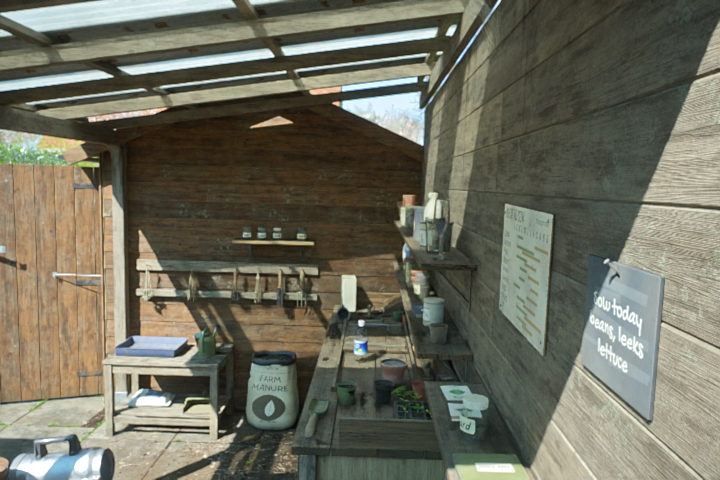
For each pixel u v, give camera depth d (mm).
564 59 1131
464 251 2265
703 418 631
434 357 1999
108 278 4492
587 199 999
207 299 4495
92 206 4611
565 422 1069
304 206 4407
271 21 2228
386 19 2220
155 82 2882
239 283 4477
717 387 608
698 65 661
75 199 4565
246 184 4392
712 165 628
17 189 4425
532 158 1337
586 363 953
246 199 4406
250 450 3905
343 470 2090
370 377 2797
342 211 4405
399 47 2842
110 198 4423
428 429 2026
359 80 3479
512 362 1471
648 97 779
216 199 4410
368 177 4372
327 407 2308
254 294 4436
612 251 884
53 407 4544
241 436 4121
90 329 4707
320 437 2123
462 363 2234
